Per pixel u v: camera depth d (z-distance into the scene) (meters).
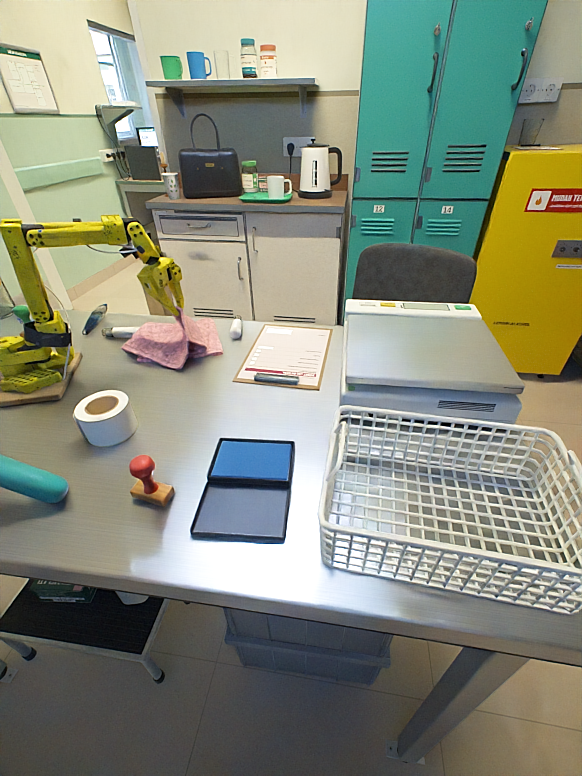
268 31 1.672
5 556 0.394
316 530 0.414
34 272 0.542
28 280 0.539
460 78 1.347
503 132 1.422
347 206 2.056
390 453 0.507
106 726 0.922
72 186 2.963
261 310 2.071
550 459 1.609
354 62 1.692
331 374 0.664
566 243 1.619
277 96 1.807
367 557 0.351
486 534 0.408
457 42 1.293
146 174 3.407
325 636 0.814
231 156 1.753
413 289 1.503
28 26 2.502
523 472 0.478
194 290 2.056
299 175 1.975
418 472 0.467
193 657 1.033
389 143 1.493
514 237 1.635
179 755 0.879
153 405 0.597
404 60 1.339
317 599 0.355
